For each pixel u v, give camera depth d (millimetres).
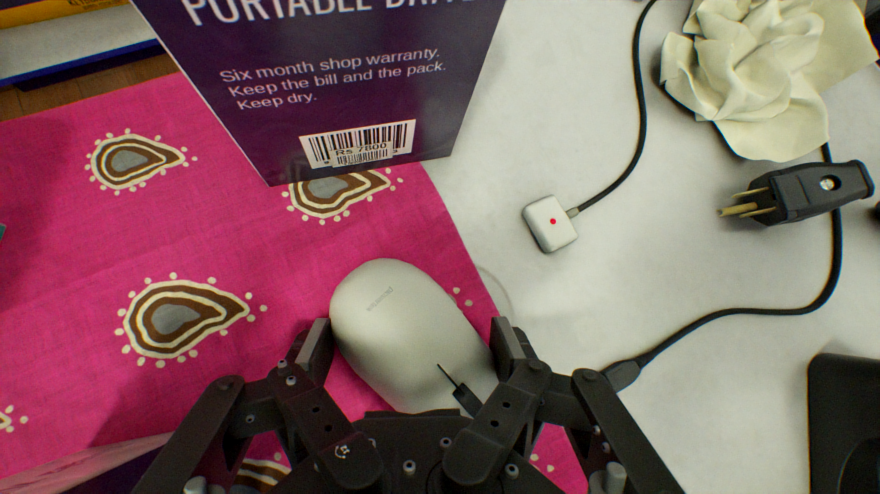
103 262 185
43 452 163
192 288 188
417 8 116
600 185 235
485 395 170
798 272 238
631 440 110
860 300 239
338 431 105
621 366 201
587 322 211
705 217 239
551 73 252
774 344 223
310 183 209
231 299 189
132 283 184
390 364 157
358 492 87
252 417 129
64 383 170
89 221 189
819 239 246
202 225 195
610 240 226
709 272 230
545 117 242
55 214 188
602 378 137
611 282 219
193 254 191
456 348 164
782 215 216
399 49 130
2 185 187
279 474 172
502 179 227
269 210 201
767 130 256
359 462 93
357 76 138
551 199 218
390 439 110
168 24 101
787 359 222
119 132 202
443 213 215
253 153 169
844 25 255
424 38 128
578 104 248
